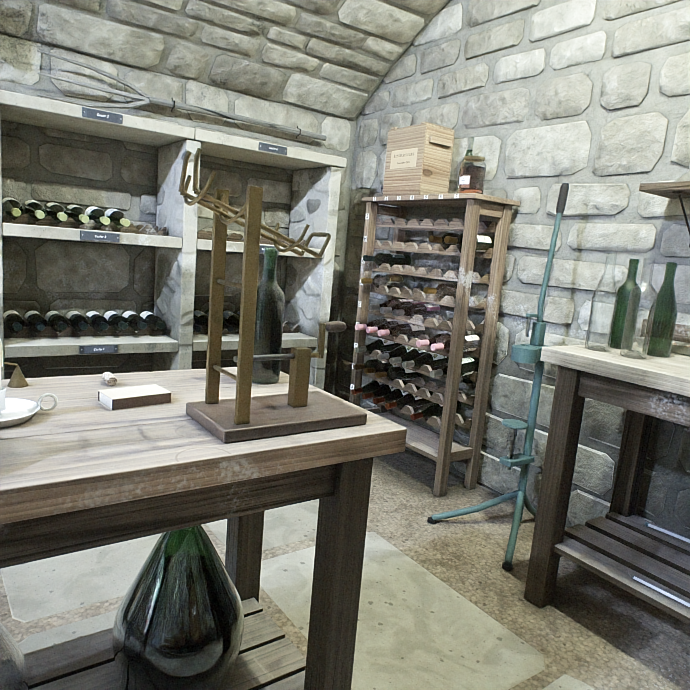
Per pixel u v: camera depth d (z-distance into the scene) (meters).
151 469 0.775
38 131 2.664
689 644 1.771
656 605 1.598
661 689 1.568
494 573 2.080
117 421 0.946
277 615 1.741
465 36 2.891
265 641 1.301
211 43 2.841
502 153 2.724
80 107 2.345
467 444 2.957
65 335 2.663
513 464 2.312
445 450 2.658
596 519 2.083
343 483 1.031
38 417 0.932
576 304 2.432
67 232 2.418
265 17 2.800
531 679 1.564
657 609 1.942
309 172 3.278
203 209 3.169
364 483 1.060
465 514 2.429
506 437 2.745
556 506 1.828
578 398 1.785
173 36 2.760
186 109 2.950
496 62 2.738
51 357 2.860
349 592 1.090
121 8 2.554
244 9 2.718
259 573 1.453
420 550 2.197
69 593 1.759
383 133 3.413
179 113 3.007
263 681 1.181
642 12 2.174
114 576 1.864
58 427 0.894
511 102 2.659
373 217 3.072
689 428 1.538
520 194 2.633
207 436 0.911
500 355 2.747
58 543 0.780
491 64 2.763
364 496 1.066
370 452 1.002
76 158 2.760
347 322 3.760
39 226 2.355
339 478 1.034
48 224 2.539
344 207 3.701
